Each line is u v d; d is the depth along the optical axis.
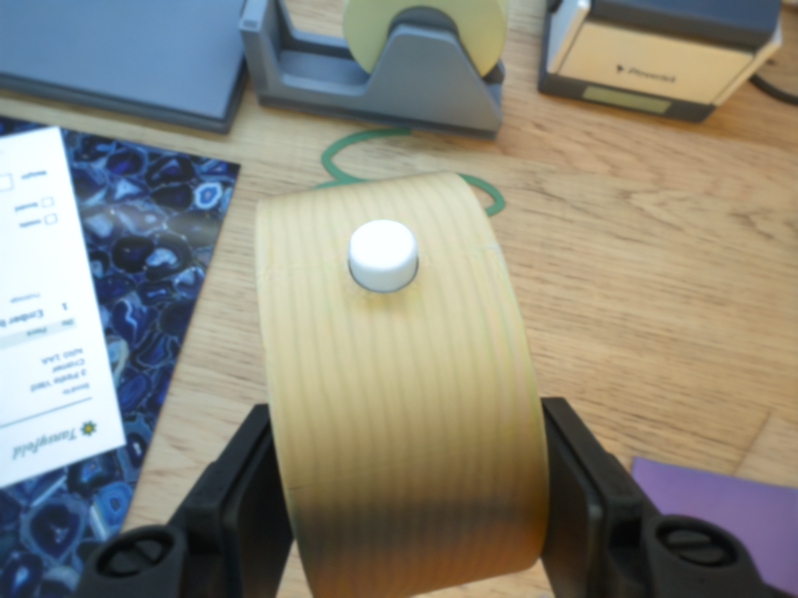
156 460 0.277
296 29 0.345
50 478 0.267
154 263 0.309
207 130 0.342
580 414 0.304
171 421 0.284
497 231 0.339
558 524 0.092
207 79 0.333
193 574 0.073
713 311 0.334
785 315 0.337
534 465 0.089
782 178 0.373
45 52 0.329
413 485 0.086
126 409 0.281
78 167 0.325
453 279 0.091
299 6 0.387
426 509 0.088
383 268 0.085
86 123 0.339
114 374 0.286
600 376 0.313
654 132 0.377
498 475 0.088
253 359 0.298
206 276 0.312
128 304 0.300
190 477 0.275
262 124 0.351
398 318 0.088
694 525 0.072
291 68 0.348
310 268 0.092
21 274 0.300
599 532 0.076
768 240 0.355
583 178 0.359
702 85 0.348
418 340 0.087
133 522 0.266
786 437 0.310
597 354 0.317
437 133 0.361
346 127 0.356
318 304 0.088
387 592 0.099
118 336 0.293
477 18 0.282
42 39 0.332
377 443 0.084
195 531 0.076
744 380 0.320
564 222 0.346
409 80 0.315
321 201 0.107
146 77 0.330
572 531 0.084
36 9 0.339
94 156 0.329
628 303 0.330
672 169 0.367
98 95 0.332
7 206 0.312
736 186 0.367
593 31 0.323
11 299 0.295
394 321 0.087
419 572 0.096
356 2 0.282
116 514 0.264
